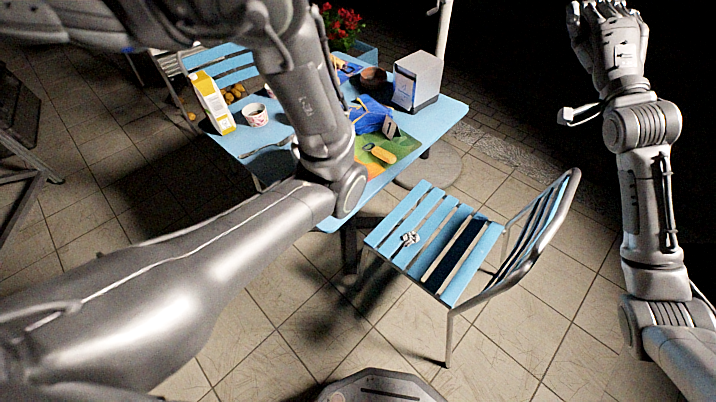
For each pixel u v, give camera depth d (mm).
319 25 260
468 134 2051
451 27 3164
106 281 219
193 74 838
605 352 1179
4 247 1452
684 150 1876
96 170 1961
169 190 1825
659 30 2935
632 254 476
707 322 414
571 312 1280
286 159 892
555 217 658
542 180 1759
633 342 458
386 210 1663
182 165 1959
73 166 1994
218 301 268
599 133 2008
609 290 1334
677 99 2214
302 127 337
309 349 1228
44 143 2164
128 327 201
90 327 190
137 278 229
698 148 1882
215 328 1295
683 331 390
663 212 446
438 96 1035
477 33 3048
